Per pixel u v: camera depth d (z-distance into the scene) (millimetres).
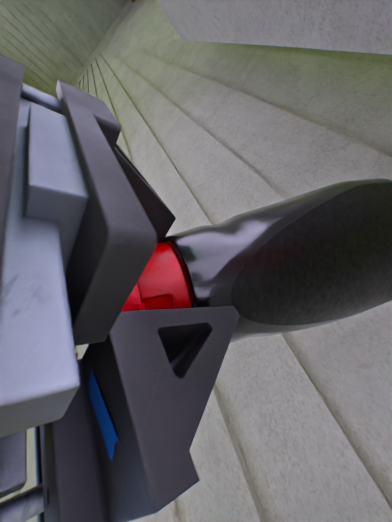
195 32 541
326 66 387
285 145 382
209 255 89
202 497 257
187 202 489
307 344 255
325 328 248
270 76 485
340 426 207
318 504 196
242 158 447
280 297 98
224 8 367
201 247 91
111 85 1687
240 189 407
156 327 52
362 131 309
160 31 1373
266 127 427
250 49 574
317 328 253
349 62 357
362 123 313
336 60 376
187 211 478
